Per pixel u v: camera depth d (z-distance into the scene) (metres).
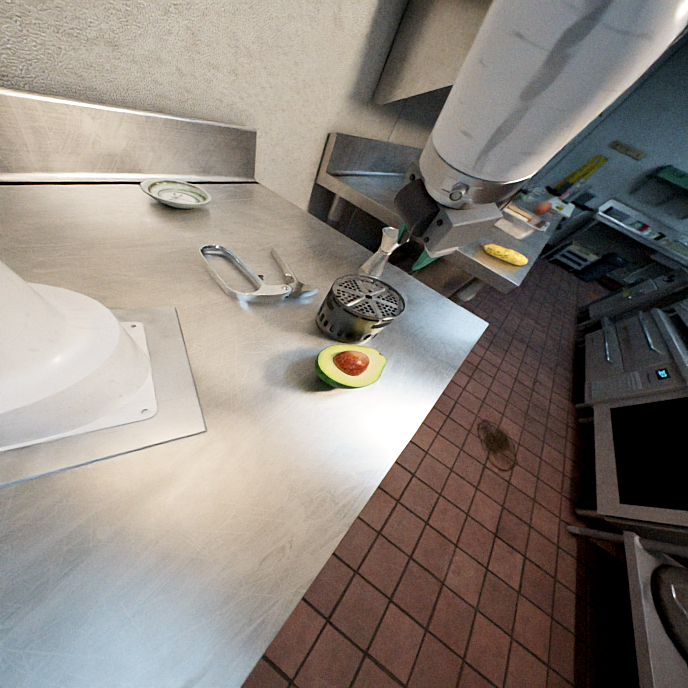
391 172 0.925
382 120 0.715
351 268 0.455
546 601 0.944
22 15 0.260
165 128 0.389
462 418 1.388
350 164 0.741
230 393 0.239
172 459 0.192
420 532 0.956
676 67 2.850
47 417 0.144
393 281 0.474
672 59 2.833
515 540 1.053
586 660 0.870
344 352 0.257
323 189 0.790
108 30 0.301
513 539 1.053
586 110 0.111
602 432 1.419
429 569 0.889
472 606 0.863
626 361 1.730
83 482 0.169
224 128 0.442
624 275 4.042
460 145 0.139
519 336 2.203
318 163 0.689
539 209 1.491
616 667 0.885
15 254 0.259
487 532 1.037
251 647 0.147
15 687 0.118
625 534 0.991
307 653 0.680
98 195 0.359
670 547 0.885
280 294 0.326
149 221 0.359
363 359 0.254
